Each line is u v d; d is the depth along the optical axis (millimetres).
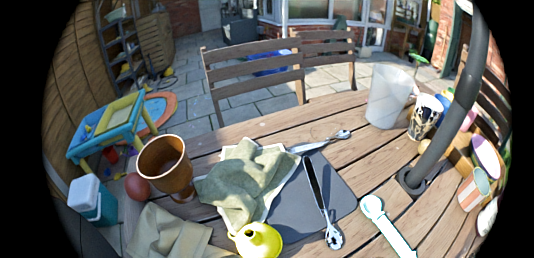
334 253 226
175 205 289
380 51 3455
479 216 166
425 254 183
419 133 372
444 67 2442
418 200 272
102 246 171
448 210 233
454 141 370
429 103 367
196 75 2468
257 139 431
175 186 248
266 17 2622
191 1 4737
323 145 391
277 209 288
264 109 1745
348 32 958
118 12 1312
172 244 205
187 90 2123
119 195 980
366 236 240
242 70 718
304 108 507
